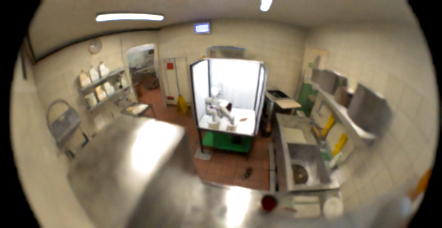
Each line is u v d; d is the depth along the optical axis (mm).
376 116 426
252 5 1285
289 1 878
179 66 3183
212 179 1935
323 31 1325
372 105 434
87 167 369
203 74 2062
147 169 467
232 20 2288
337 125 1136
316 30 1546
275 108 2327
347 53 878
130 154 522
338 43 1017
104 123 1710
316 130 1570
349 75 906
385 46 279
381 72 411
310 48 2178
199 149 2519
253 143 2674
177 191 660
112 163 448
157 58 3054
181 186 716
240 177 1974
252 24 2251
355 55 742
